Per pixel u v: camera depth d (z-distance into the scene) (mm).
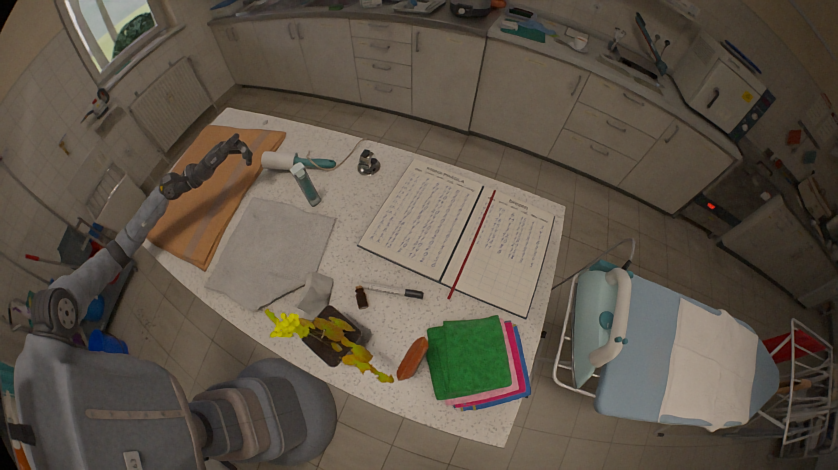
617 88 1225
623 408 472
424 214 678
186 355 1162
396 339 550
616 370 515
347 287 593
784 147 1068
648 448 1069
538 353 1342
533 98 1528
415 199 697
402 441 1122
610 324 503
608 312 515
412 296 582
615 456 1069
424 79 1669
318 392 1079
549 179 1921
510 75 1453
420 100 1838
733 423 407
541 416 1205
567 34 1343
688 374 499
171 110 1561
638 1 1065
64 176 752
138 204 1352
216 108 2079
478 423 478
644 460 1033
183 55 1472
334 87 1964
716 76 865
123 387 267
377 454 1079
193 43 1501
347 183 721
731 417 416
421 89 1750
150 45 1105
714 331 553
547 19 1458
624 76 1169
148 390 336
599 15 1287
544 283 626
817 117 629
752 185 1166
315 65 1803
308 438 944
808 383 349
